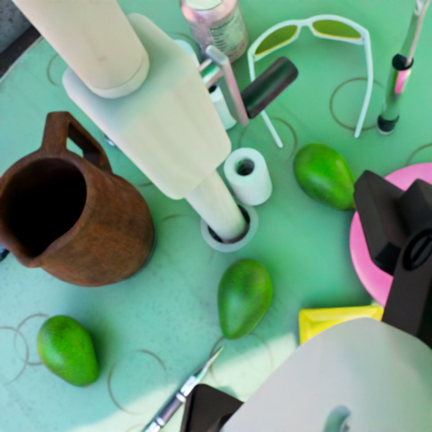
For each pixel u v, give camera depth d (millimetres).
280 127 646
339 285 581
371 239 114
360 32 624
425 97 621
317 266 591
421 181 130
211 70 357
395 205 128
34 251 498
